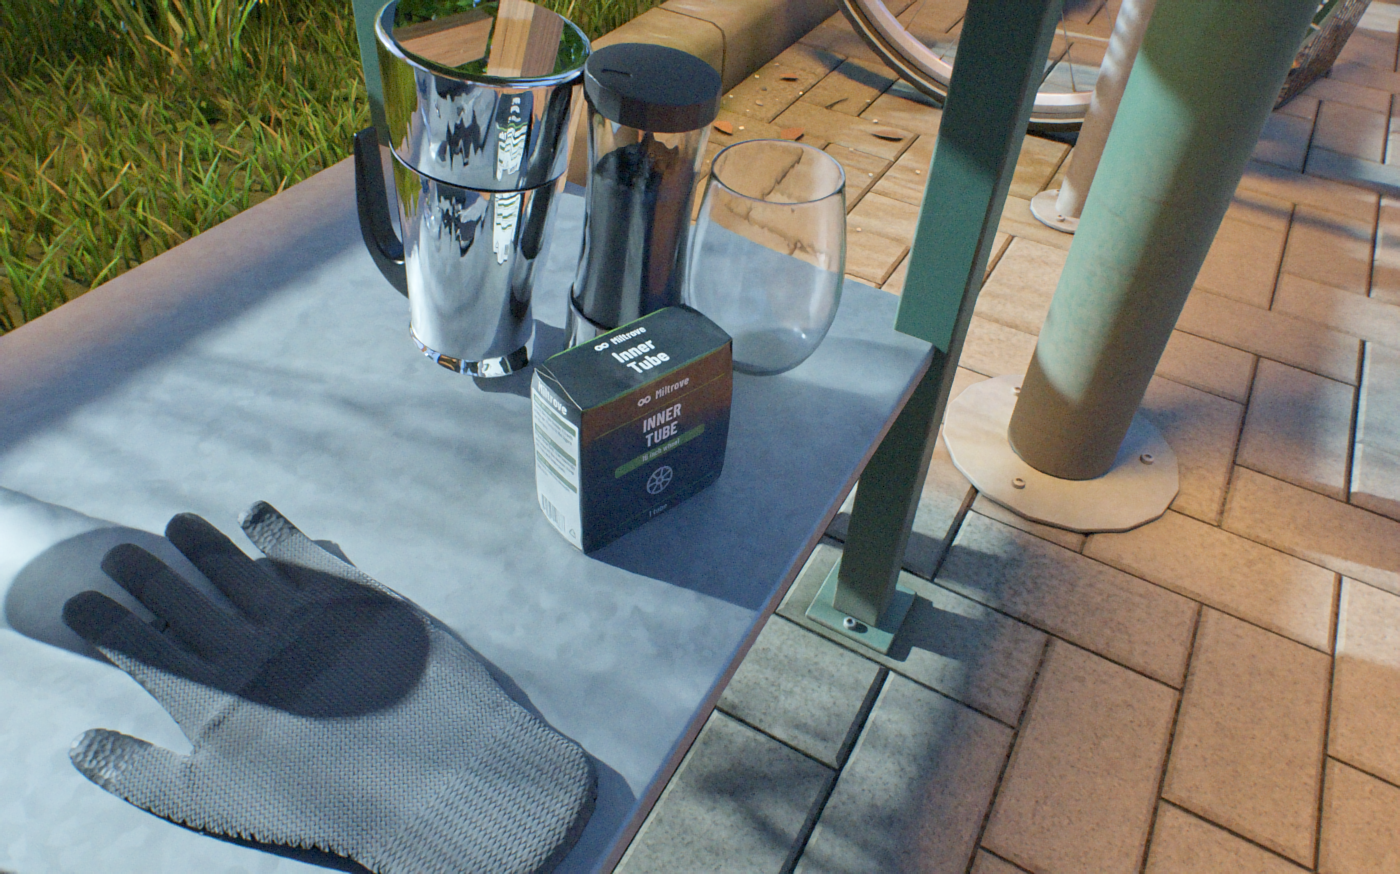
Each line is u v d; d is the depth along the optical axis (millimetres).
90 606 430
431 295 544
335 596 446
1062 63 1746
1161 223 786
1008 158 557
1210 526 937
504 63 466
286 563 461
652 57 489
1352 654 838
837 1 1536
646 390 448
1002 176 561
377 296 634
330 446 532
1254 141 757
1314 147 1562
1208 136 740
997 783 735
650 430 466
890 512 735
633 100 455
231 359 579
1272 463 1009
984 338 1134
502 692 421
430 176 493
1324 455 1024
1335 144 1569
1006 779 733
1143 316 839
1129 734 767
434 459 530
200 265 645
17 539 474
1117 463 982
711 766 722
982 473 958
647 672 441
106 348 579
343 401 559
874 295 674
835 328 643
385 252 589
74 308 604
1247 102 724
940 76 1543
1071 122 1480
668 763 412
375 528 492
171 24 1251
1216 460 1006
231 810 376
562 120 487
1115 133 792
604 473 460
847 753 743
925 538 899
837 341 632
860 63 1696
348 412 553
